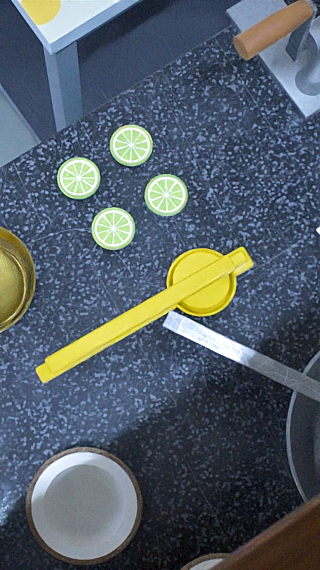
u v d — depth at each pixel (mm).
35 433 1021
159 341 1039
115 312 1045
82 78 1774
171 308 1024
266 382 1029
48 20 1191
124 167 1076
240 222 1063
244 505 1005
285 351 1036
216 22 1793
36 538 951
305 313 1043
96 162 1078
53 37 1187
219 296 1006
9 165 1078
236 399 1026
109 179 1074
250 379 1030
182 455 1015
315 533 473
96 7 1194
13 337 1041
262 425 1021
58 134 1085
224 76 1096
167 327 947
